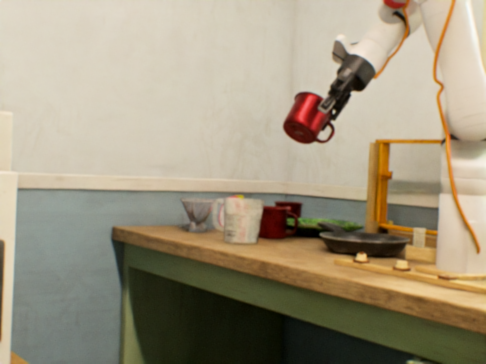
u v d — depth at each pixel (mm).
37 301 1845
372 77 1538
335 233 1696
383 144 1856
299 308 1376
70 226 1890
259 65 2245
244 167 2228
